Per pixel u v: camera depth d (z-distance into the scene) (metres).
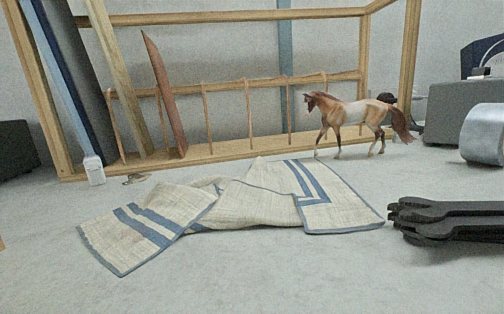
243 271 0.207
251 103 0.801
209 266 0.217
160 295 0.189
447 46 0.882
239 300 0.178
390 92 0.868
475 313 0.152
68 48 0.527
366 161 0.479
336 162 0.490
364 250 0.219
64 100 0.481
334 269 0.200
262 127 0.830
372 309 0.161
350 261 0.207
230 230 0.273
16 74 0.658
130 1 0.663
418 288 0.174
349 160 0.495
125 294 0.193
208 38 0.725
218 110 0.787
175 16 0.633
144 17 0.621
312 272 0.198
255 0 0.721
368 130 0.726
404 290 0.173
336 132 0.497
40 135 0.708
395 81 0.880
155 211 0.299
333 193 0.342
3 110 0.674
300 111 0.841
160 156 0.627
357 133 0.695
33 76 0.457
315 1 0.754
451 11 0.849
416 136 0.657
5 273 0.233
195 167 0.549
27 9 0.436
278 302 0.173
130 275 0.215
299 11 0.688
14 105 0.676
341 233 0.248
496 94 0.437
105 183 0.490
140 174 0.501
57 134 0.492
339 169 0.446
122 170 0.534
